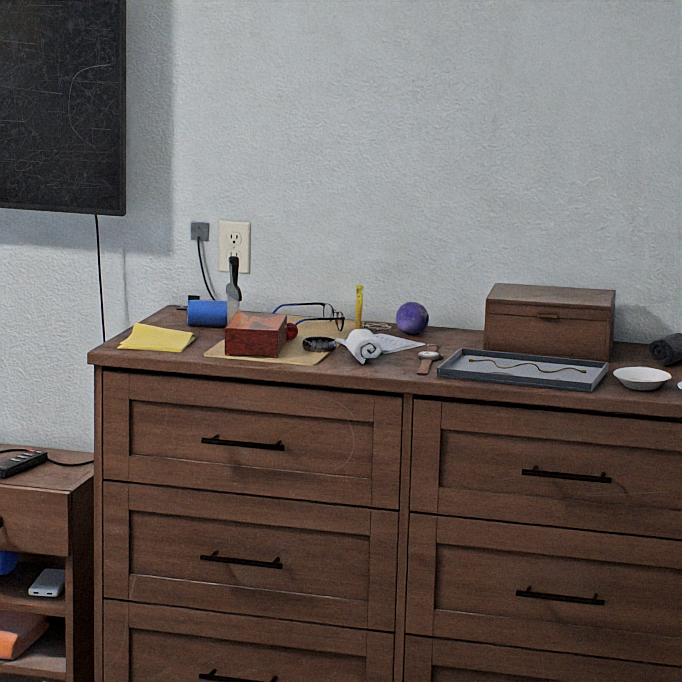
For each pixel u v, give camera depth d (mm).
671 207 4042
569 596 3737
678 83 3984
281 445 3818
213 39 4208
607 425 3687
